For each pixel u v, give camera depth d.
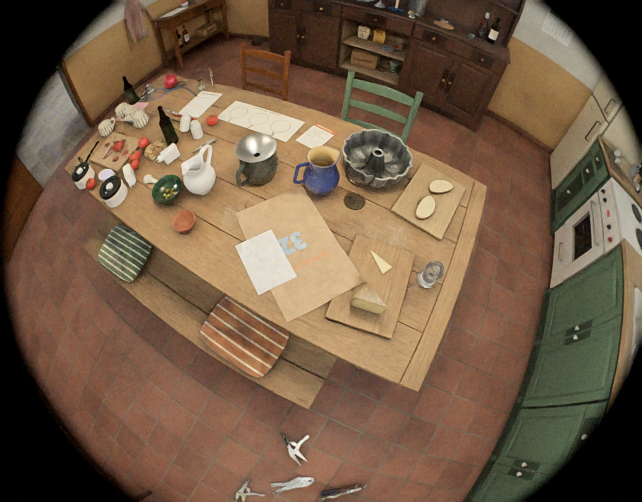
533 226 2.025
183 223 0.998
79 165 1.035
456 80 2.120
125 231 1.252
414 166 1.181
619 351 0.718
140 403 1.305
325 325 0.880
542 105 2.126
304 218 1.037
